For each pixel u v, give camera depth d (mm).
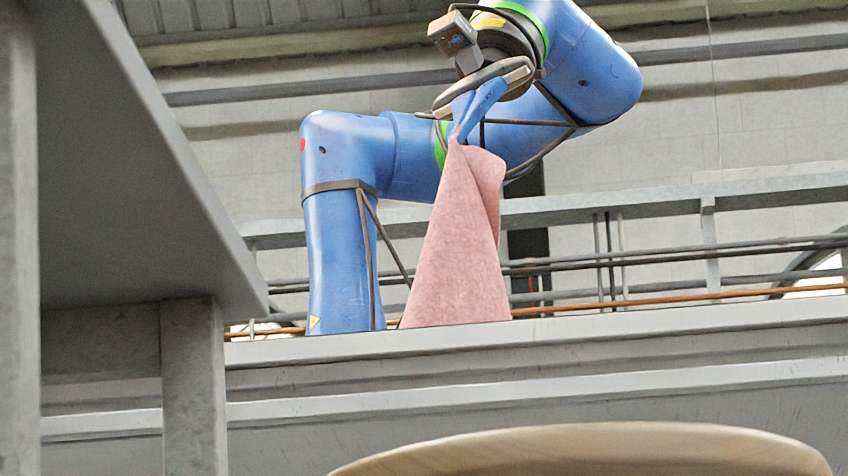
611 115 2681
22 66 1074
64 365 1556
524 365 1798
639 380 1789
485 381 1808
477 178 2411
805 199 6985
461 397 1795
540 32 2578
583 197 6939
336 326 2883
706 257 6885
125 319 1561
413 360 1805
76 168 1307
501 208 6951
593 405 1820
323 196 2941
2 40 1064
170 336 1550
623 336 1791
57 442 1839
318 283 2922
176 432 1532
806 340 1788
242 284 1539
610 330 1790
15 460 1012
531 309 6875
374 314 2876
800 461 1193
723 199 6937
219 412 1545
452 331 1799
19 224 1045
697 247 6893
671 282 6968
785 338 1789
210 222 1413
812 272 6938
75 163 1300
